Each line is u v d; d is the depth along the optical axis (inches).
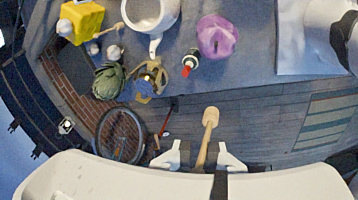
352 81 32.88
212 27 8.39
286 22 8.74
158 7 11.14
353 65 3.89
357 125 43.24
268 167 90.55
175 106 68.46
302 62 10.31
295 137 63.72
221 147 4.16
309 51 9.40
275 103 53.94
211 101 61.87
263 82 13.70
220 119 67.90
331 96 41.94
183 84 16.46
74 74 35.65
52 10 16.27
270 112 57.60
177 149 4.08
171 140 90.75
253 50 11.93
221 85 15.31
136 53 15.16
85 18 10.08
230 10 10.21
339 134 52.54
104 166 2.65
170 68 15.47
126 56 15.71
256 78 13.65
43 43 23.18
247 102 57.48
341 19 3.85
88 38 12.81
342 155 60.35
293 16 8.17
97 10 11.06
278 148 72.88
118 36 14.15
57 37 31.14
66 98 42.50
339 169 54.33
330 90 40.80
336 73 9.24
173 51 14.07
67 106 41.93
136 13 11.50
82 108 49.38
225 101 60.04
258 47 11.60
